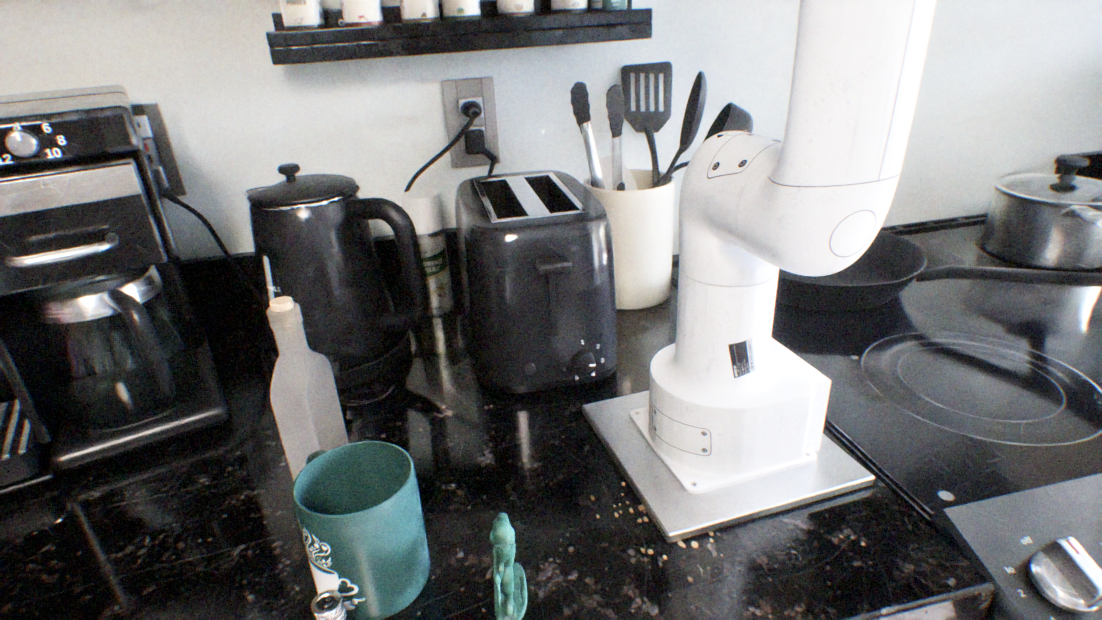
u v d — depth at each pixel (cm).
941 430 61.5
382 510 42.4
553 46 87.8
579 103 81.2
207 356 77.9
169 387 61.2
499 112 89.9
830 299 82.7
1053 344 74.6
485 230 64.9
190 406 67.5
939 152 108.6
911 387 68.1
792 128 37.0
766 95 97.5
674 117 95.8
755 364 54.0
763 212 41.1
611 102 76.3
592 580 48.6
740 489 55.0
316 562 44.2
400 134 88.2
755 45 93.9
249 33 79.3
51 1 73.7
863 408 65.3
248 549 53.3
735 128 81.1
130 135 55.3
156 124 80.8
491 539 46.1
